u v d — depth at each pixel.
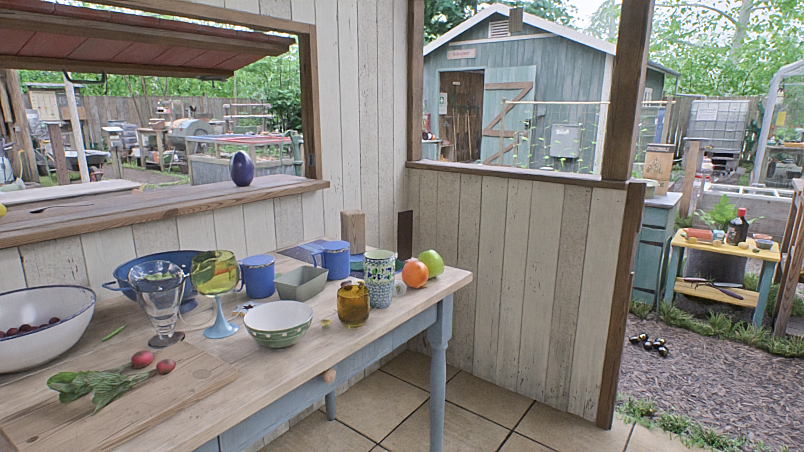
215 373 0.853
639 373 2.273
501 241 1.997
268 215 1.606
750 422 1.920
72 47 1.357
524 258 1.946
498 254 2.020
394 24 1.977
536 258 1.911
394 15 1.968
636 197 1.622
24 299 1.014
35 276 1.090
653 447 1.778
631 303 2.914
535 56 7.450
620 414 1.959
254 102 14.374
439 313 1.414
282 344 0.944
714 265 3.101
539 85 7.507
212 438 0.750
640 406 1.985
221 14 1.349
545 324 1.948
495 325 2.106
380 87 1.970
